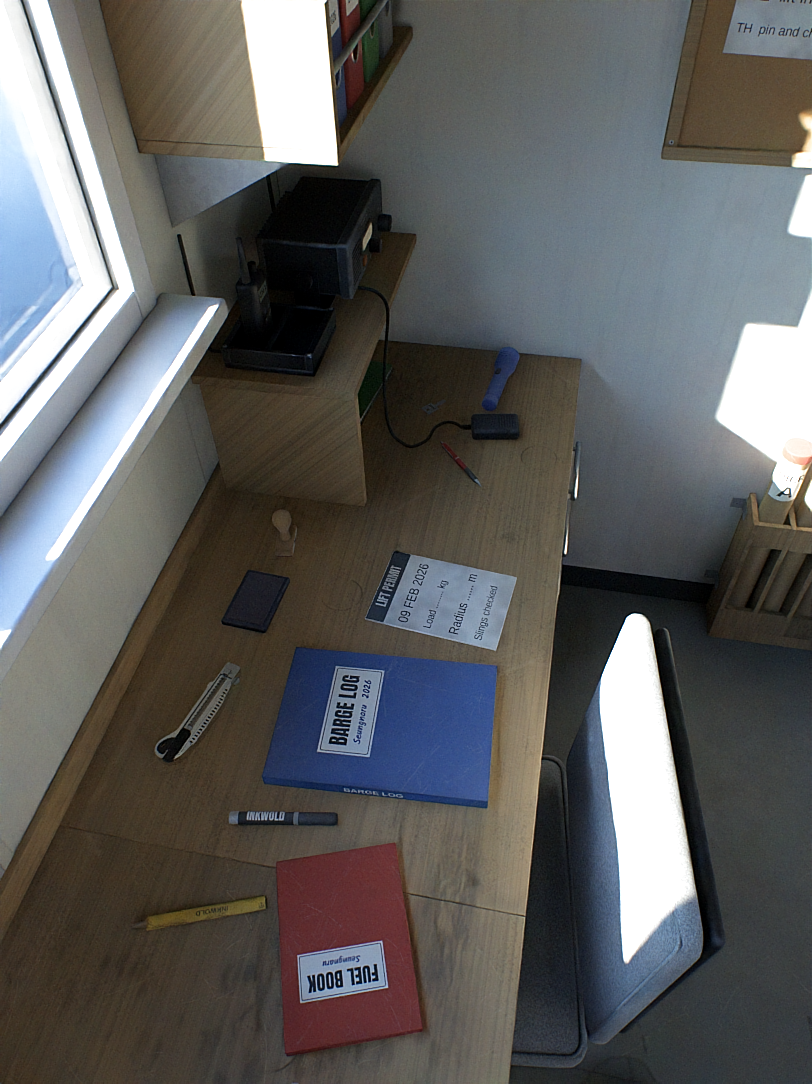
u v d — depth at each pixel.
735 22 1.249
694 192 1.455
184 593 1.340
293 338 1.359
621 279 1.601
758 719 1.986
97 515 0.914
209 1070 0.894
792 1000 1.581
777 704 2.012
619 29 1.297
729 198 1.451
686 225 1.500
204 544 1.412
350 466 1.397
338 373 1.312
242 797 1.103
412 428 1.604
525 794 1.096
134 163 1.077
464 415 1.626
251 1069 0.893
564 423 1.603
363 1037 0.899
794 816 1.824
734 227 1.486
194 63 0.984
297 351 1.334
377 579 1.351
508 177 1.499
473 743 1.124
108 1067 0.898
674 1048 1.533
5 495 0.894
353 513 1.453
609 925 1.042
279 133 1.026
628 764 1.015
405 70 1.401
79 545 0.886
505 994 0.937
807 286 1.539
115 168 1.022
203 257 1.315
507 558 1.374
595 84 1.360
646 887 0.908
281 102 0.998
